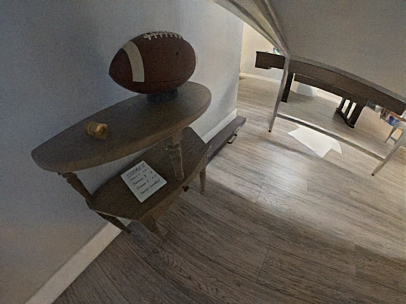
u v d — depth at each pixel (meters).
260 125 1.391
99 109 0.330
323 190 0.741
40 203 0.217
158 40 0.226
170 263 0.462
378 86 0.514
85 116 0.298
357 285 0.286
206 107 0.330
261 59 1.768
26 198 0.181
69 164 0.157
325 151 1.066
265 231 0.577
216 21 0.598
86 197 0.316
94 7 0.178
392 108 0.949
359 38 0.109
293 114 1.726
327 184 0.778
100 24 0.216
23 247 0.165
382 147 1.225
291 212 0.645
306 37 0.226
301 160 0.976
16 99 0.128
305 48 0.376
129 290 0.348
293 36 0.255
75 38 0.185
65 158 0.162
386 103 0.983
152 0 0.285
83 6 0.157
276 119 1.540
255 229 0.589
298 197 0.717
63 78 0.206
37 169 0.204
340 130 1.486
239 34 0.880
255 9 0.084
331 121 1.706
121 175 0.424
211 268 0.456
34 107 0.168
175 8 0.370
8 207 0.139
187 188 0.461
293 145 1.132
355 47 0.151
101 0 0.180
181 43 0.263
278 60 1.644
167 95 0.335
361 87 1.134
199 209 0.675
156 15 0.331
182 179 0.434
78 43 0.197
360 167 0.900
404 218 0.441
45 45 0.138
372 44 0.104
